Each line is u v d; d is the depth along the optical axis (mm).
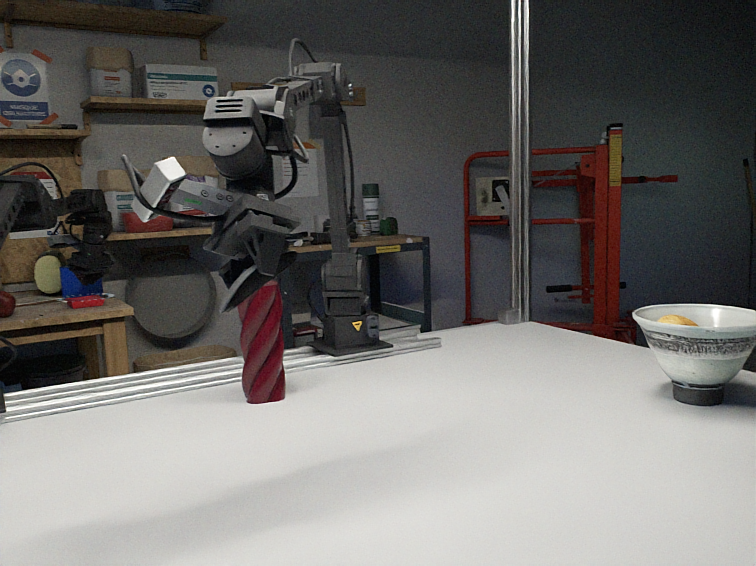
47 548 743
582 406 1131
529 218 1757
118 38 2387
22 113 2265
